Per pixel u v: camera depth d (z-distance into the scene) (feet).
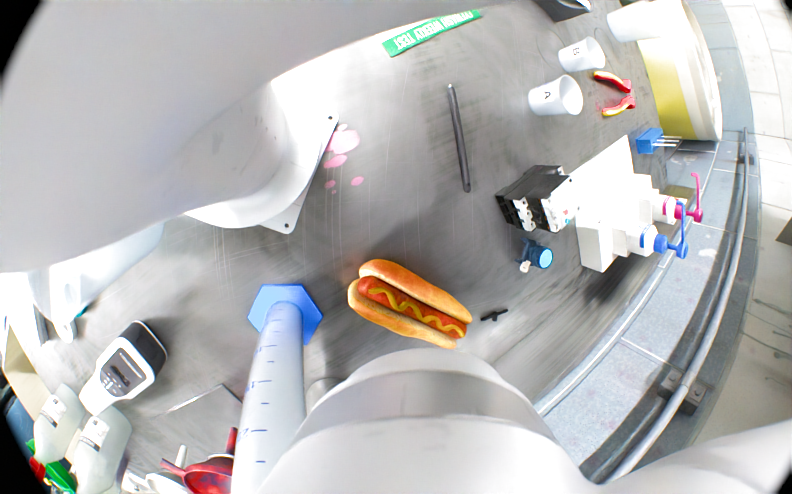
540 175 0.988
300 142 0.569
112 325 0.607
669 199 1.103
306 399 0.951
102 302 0.577
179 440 0.769
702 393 0.500
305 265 0.877
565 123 1.141
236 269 0.793
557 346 1.187
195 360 0.782
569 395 0.988
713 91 1.744
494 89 0.972
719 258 0.960
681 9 0.992
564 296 1.400
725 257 0.925
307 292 0.888
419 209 0.976
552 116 1.103
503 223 1.121
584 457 0.696
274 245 0.826
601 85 1.200
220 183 0.240
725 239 1.007
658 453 0.503
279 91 0.520
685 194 1.523
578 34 1.070
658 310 1.051
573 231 1.308
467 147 0.987
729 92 1.561
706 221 1.246
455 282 1.100
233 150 0.221
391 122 0.871
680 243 0.857
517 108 1.027
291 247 0.848
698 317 0.834
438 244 1.033
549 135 1.118
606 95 1.229
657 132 1.354
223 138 0.196
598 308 1.240
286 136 0.483
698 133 1.737
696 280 0.999
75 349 0.495
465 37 0.878
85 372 0.524
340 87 0.784
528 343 1.300
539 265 1.067
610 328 1.137
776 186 0.765
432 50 0.852
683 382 0.575
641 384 0.808
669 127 2.043
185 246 0.709
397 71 0.833
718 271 0.910
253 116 0.231
